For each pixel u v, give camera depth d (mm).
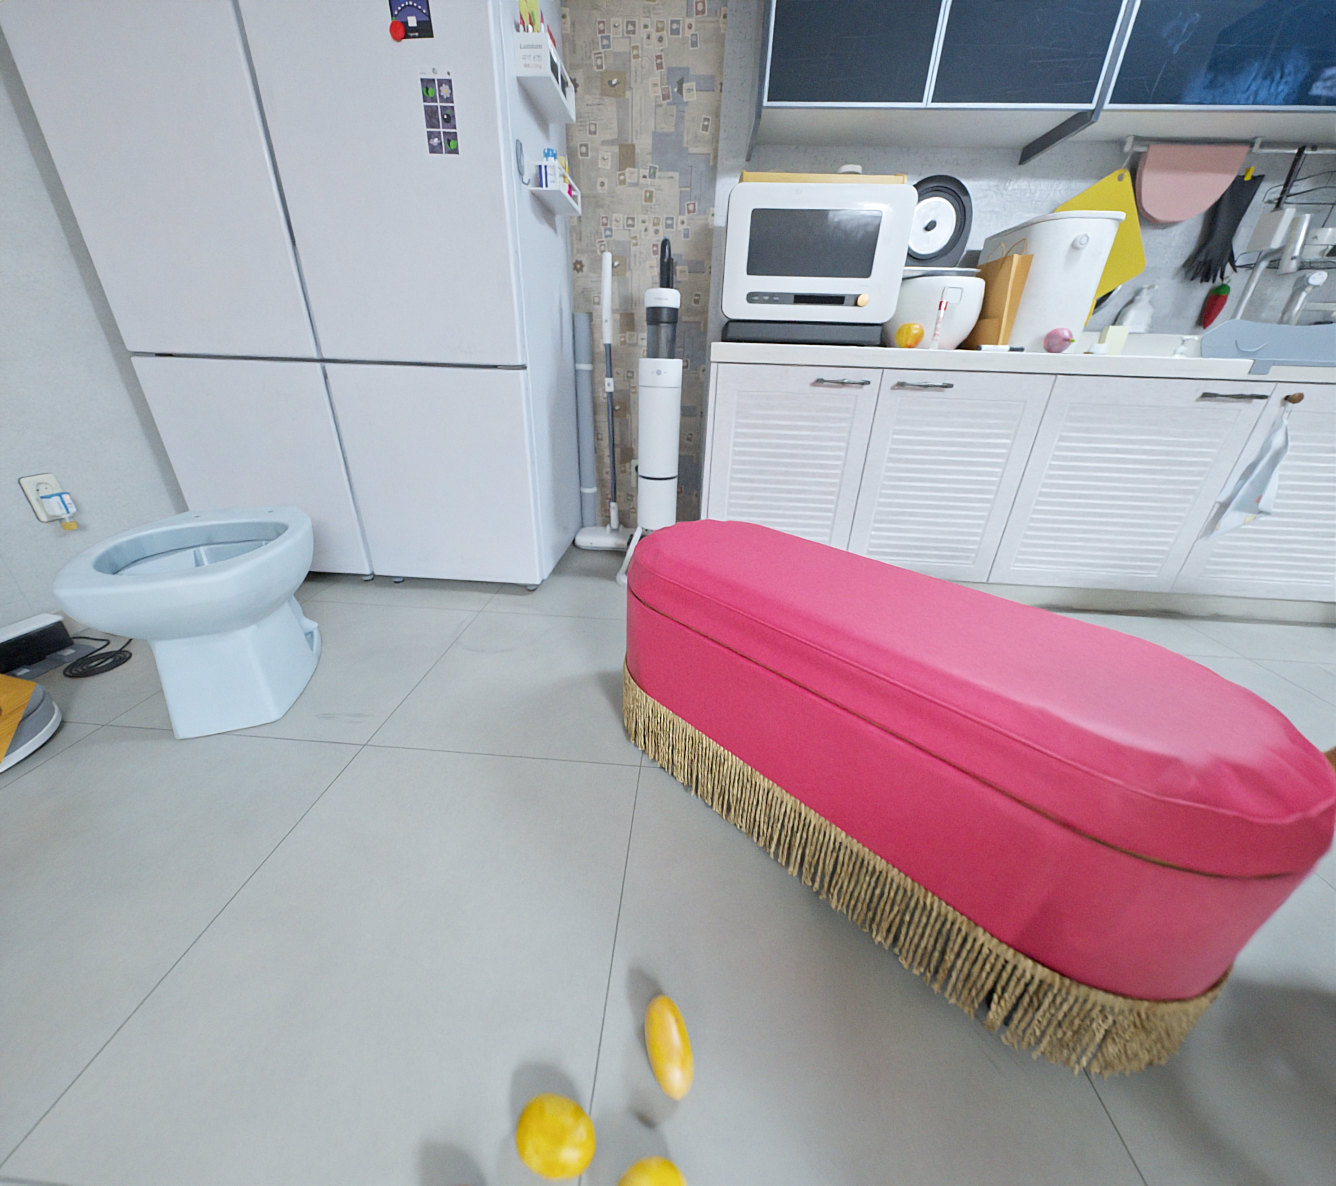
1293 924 757
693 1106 552
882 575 833
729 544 948
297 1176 497
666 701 918
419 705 1157
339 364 1418
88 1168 497
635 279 1868
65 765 963
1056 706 524
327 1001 630
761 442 1527
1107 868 476
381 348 1388
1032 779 506
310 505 1606
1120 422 1435
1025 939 549
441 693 1200
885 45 1307
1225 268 1696
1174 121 1470
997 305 1510
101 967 656
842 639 657
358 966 667
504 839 847
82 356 1380
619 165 1727
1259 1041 622
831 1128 540
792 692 693
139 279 1358
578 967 674
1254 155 1598
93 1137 517
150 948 678
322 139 1197
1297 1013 651
